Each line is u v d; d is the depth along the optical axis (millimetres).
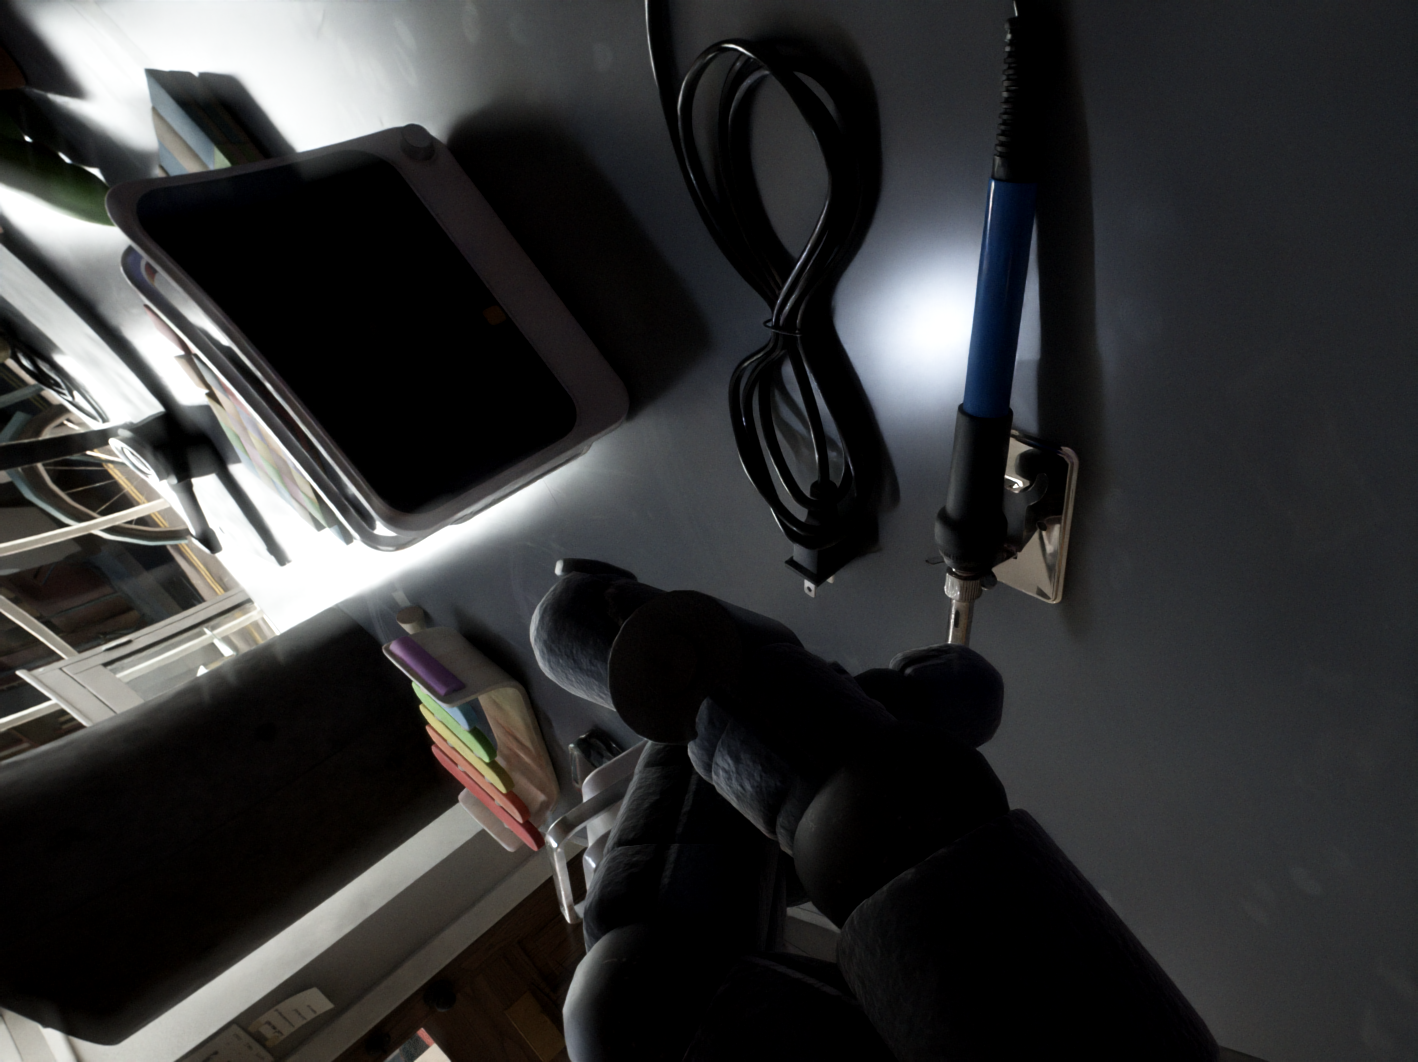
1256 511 270
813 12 270
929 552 373
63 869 933
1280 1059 418
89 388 1284
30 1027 2614
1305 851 335
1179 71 218
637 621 102
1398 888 317
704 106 316
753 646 99
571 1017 86
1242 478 267
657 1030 83
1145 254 248
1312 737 304
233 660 1112
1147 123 229
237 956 1055
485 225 427
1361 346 226
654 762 113
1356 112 201
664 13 305
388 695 1106
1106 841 408
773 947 116
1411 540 246
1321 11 195
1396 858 310
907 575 391
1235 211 227
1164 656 324
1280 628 287
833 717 93
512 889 2798
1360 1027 370
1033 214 250
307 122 499
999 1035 74
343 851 1085
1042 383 292
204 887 981
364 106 455
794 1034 80
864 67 269
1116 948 81
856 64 271
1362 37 194
